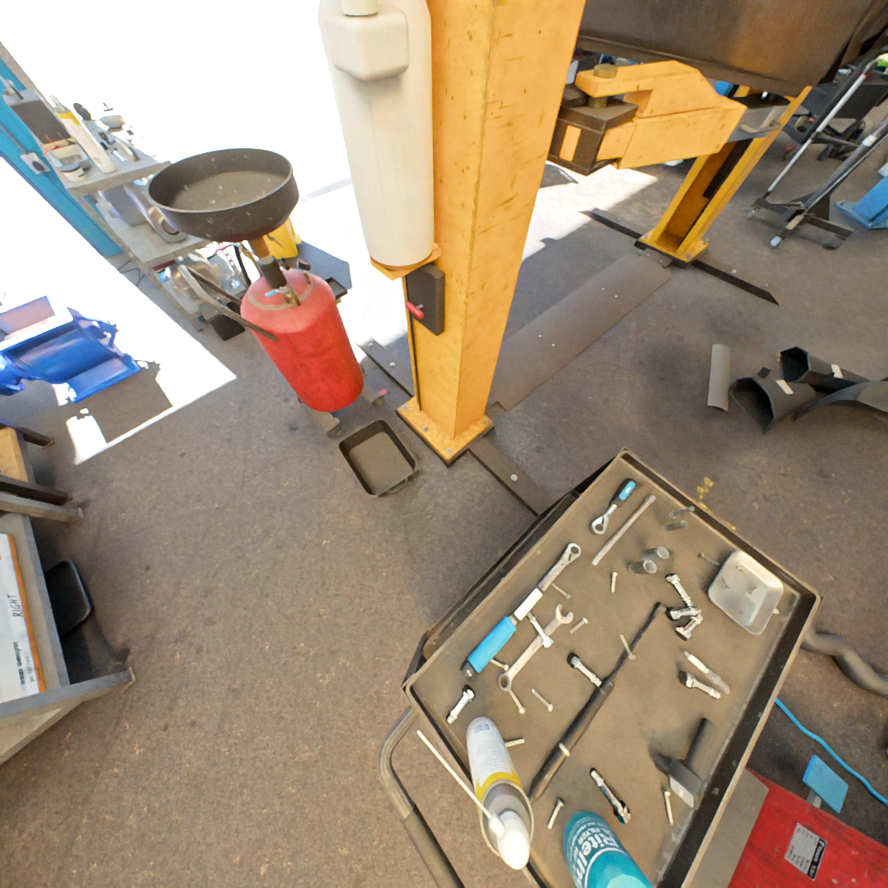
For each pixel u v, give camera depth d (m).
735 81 0.686
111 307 2.277
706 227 2.335
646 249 2.550
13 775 1.083
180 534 1.482
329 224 2.818
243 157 0.935
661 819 0.485
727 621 0.615
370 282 2.408
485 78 0.487
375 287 2.378
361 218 0.672
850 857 0.712
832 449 1.689
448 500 1.558
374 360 1.970
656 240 2.508
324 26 0.409
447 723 0.542
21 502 1.313
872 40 0.708
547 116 0.619
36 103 1.486
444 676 0.574
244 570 1.403
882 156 3.461
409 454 1.580
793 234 2.710
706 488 1.584
